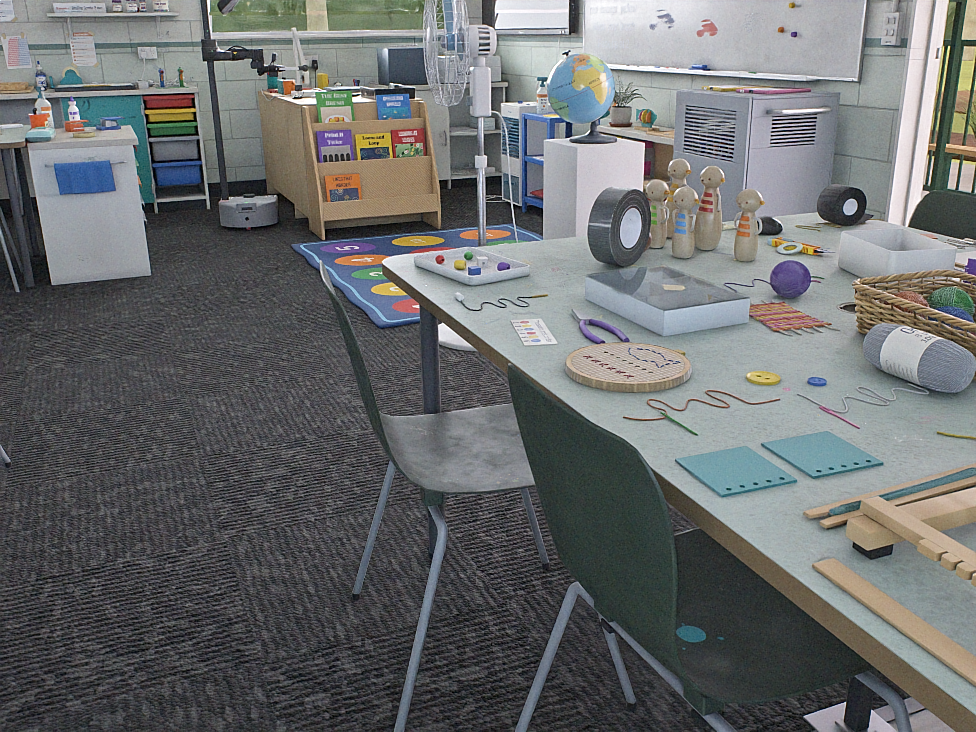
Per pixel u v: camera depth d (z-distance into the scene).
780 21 4.186
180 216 6.124
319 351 3.506
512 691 1.694
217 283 4.476
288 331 3.745
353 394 3.087
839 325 1.467
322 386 3.160
